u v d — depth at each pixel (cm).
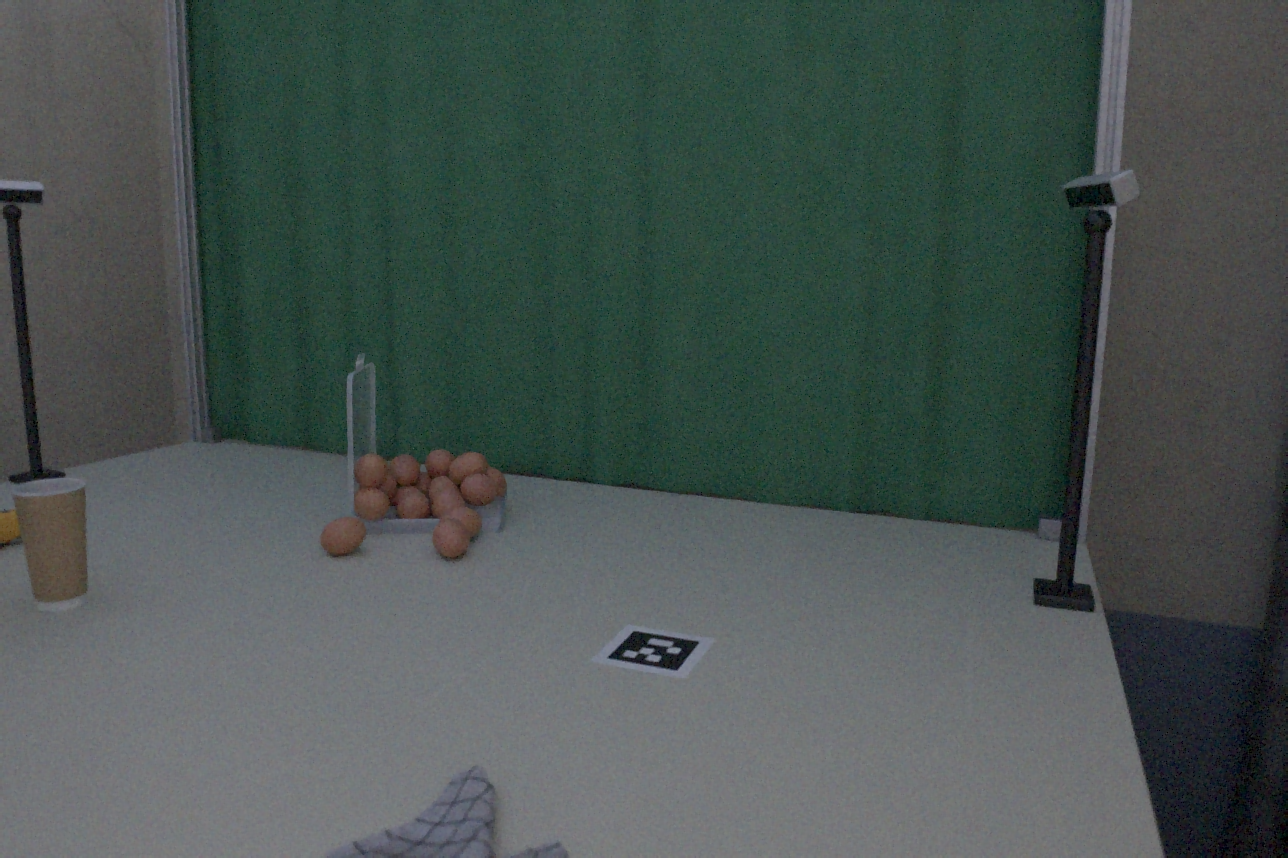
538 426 151.3
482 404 153.2
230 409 178.0
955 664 81.4
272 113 161.5
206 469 152.8
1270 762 130.4
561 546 114.4
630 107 136.7
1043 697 75.0
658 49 132.0
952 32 117.4
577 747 67.0
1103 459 143.8
